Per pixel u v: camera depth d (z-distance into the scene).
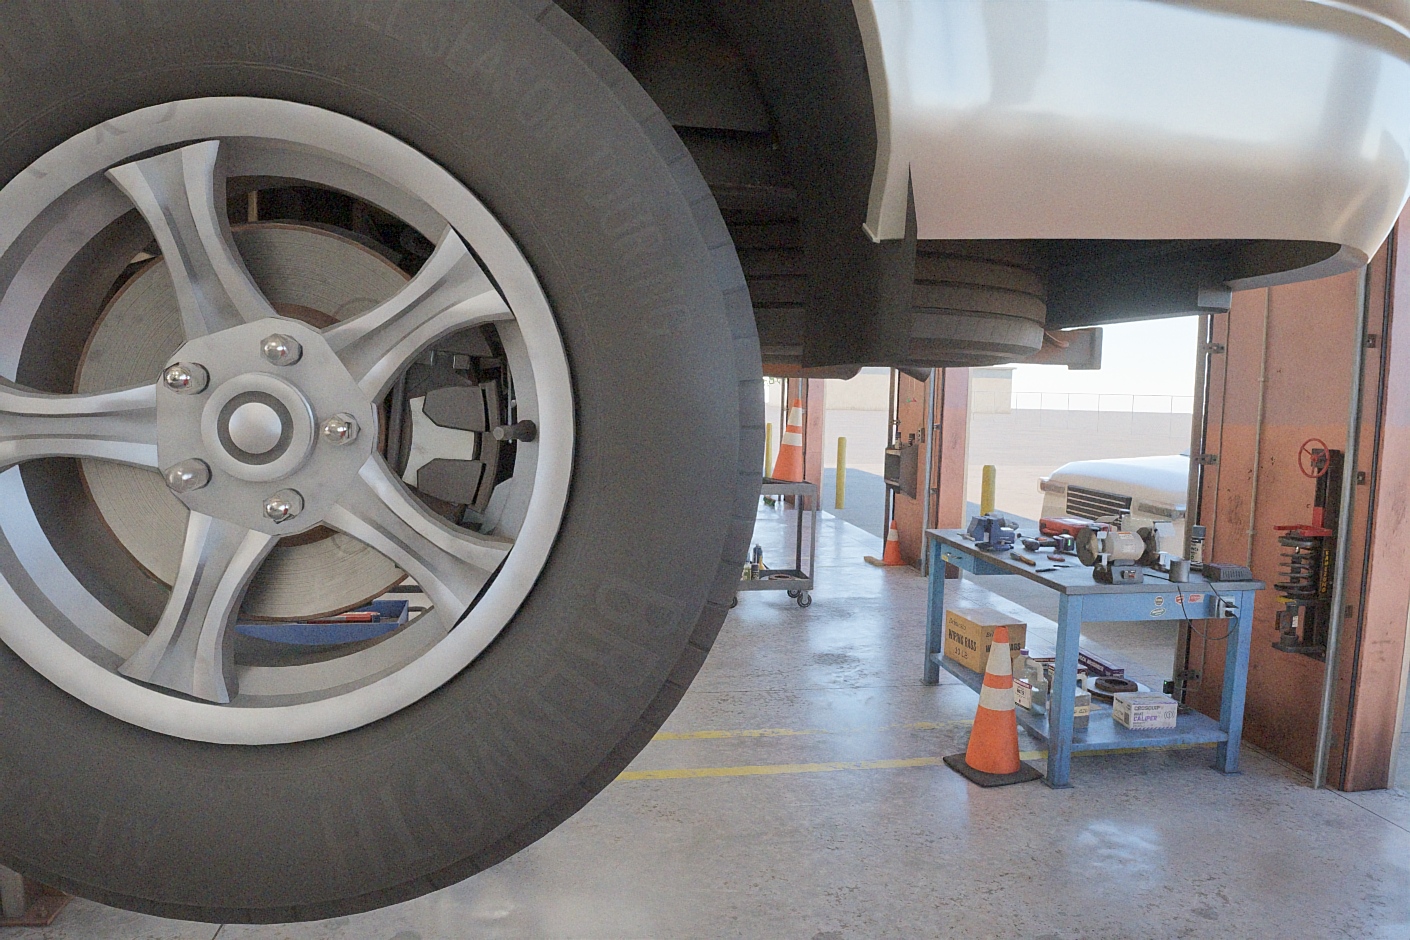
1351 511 4.053
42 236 0.607
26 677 0.602
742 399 0.658
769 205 1.081
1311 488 4.377
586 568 0.645
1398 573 4.045
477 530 0.721
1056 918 3.107
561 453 0.647
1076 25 0.662
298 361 0.648
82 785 0.596
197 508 0.644
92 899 0.623
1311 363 4.380
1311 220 0.769
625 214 0.618
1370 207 0.796
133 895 0.613
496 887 3.237
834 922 3.076
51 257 0.619
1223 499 4.996
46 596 0.631
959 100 0.651
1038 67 0.662
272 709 0.638
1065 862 3.495
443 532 0.651
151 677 0.625
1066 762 4.183
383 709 0.643
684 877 3.349
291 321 0.657
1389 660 4.082
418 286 0.632
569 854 3.492
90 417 0.617
